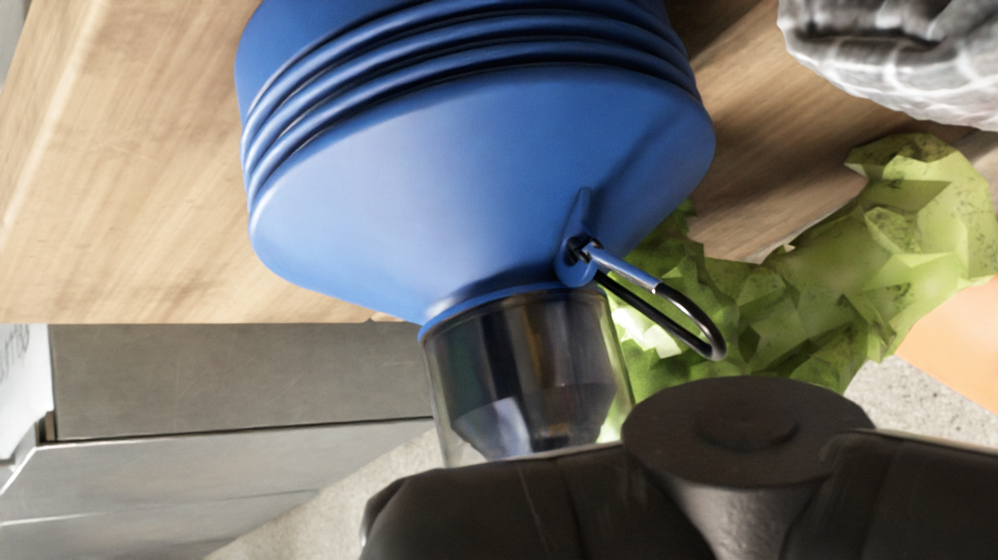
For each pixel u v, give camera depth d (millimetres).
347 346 1040
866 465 74
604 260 185
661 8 216
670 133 202
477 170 188
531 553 75
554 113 185
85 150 252
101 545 1340
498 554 75
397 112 180
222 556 1811
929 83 152
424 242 198
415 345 1088
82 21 212
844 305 327
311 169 190
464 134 183
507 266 202
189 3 209
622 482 78
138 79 229
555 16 187
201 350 951
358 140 184
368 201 193
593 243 190
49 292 327
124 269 323
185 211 294
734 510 74
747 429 81
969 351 508
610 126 191
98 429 871
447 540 75
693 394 89
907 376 732
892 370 741
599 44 189
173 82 233
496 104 181
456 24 184
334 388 1013
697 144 213
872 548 70
